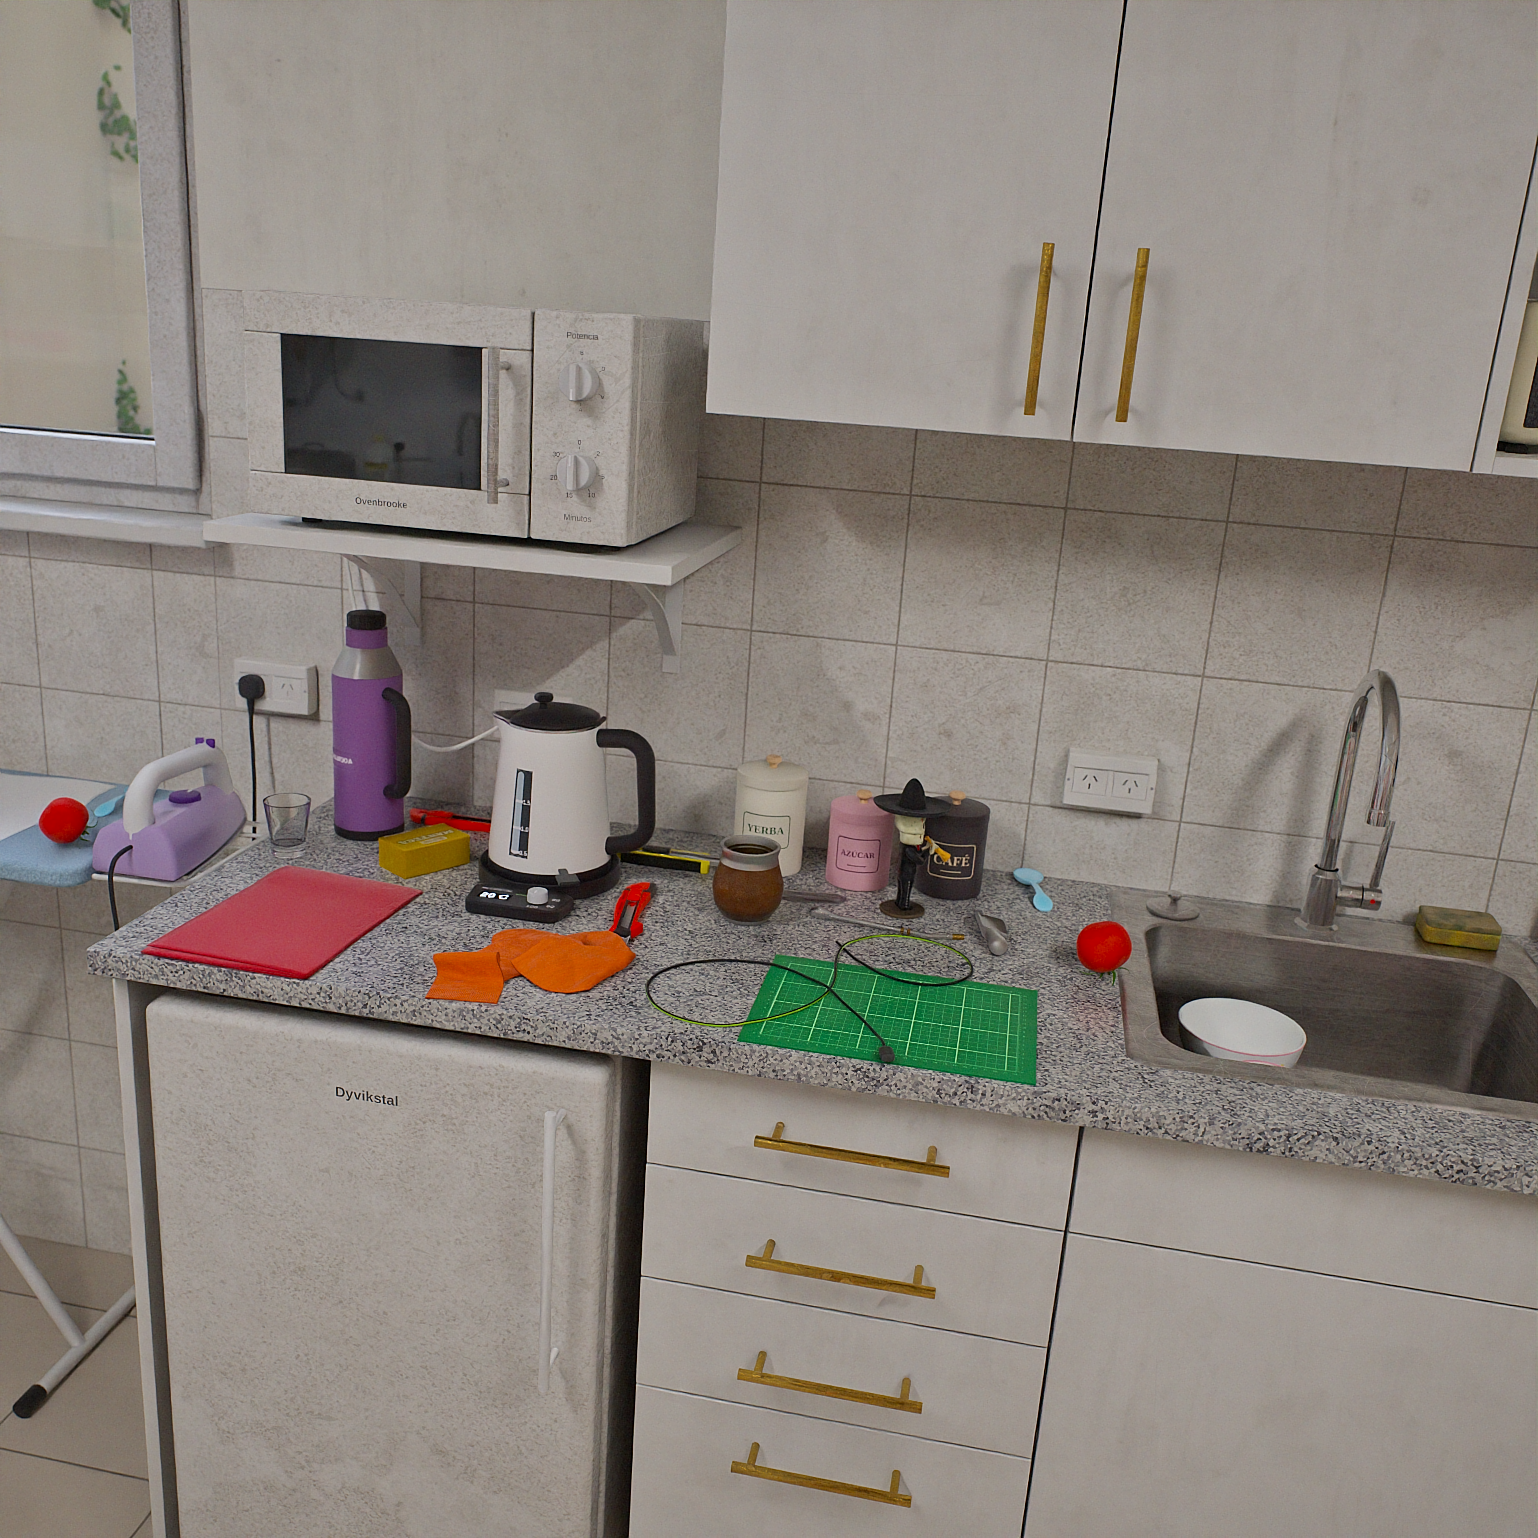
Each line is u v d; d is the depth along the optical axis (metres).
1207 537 1.821
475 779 2.107
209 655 2.134
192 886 1.754
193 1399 1.724
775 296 1.539
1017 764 1.947
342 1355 1.662
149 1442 1.804
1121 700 1.897
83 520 2.035
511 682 2.054
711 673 1.994
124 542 2.110
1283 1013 1.838
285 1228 1.628
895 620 1.925
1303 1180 1.417
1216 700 1.874
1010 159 1.459
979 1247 1.505
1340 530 1.789
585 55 1.805
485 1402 1.641
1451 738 1.831
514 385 1.557
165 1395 1.803
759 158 1.504
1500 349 1.422
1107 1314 1.498
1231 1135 1.375
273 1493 1.741
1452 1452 1.466
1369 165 1.400
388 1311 1.632
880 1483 1.611
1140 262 1.422
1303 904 1.848
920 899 1.868
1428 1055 1.815
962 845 1.848
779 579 1.940
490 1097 1.528
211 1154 1.619
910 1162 1.448
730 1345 1.598
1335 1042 1.834
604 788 1.816
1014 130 1.451
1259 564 1.818
